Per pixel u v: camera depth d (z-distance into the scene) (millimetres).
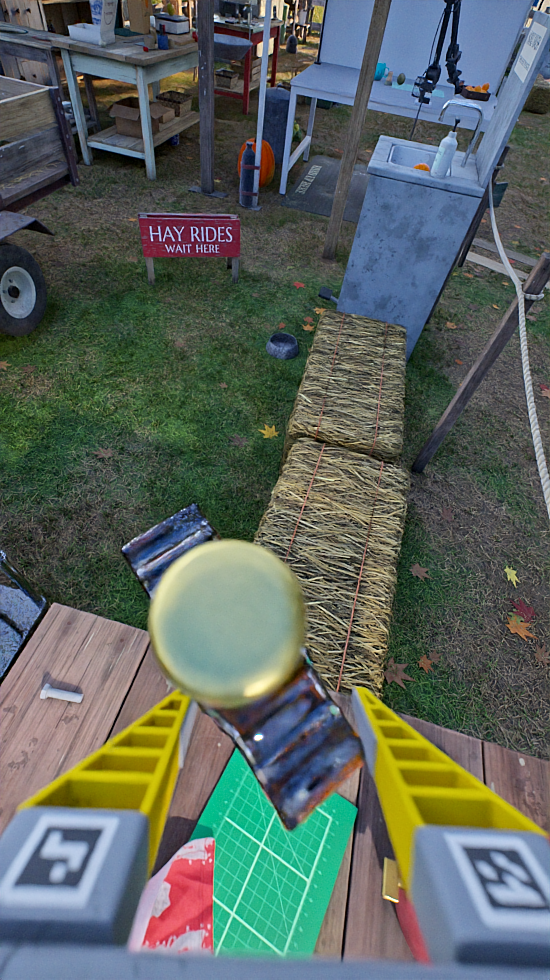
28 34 3279
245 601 67
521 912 81
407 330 2172
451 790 111
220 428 1885
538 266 1143
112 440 1768
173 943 337
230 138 4655
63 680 446
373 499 1312
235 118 5213
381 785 125
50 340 2127
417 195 1724
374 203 1784
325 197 3861
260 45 7730
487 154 1720
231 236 2515
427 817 109
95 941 77
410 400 2149
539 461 838
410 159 1971
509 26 3458
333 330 1877
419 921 93
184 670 63
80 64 3186
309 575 1124
